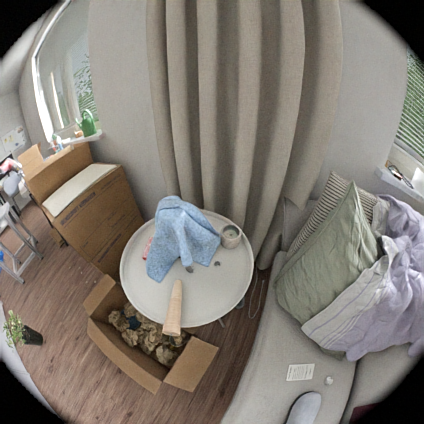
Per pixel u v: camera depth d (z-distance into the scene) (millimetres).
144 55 381
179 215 370
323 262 283
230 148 537
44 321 464
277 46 232
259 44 208
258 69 258
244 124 372
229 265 469
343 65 204
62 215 447
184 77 339
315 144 364
